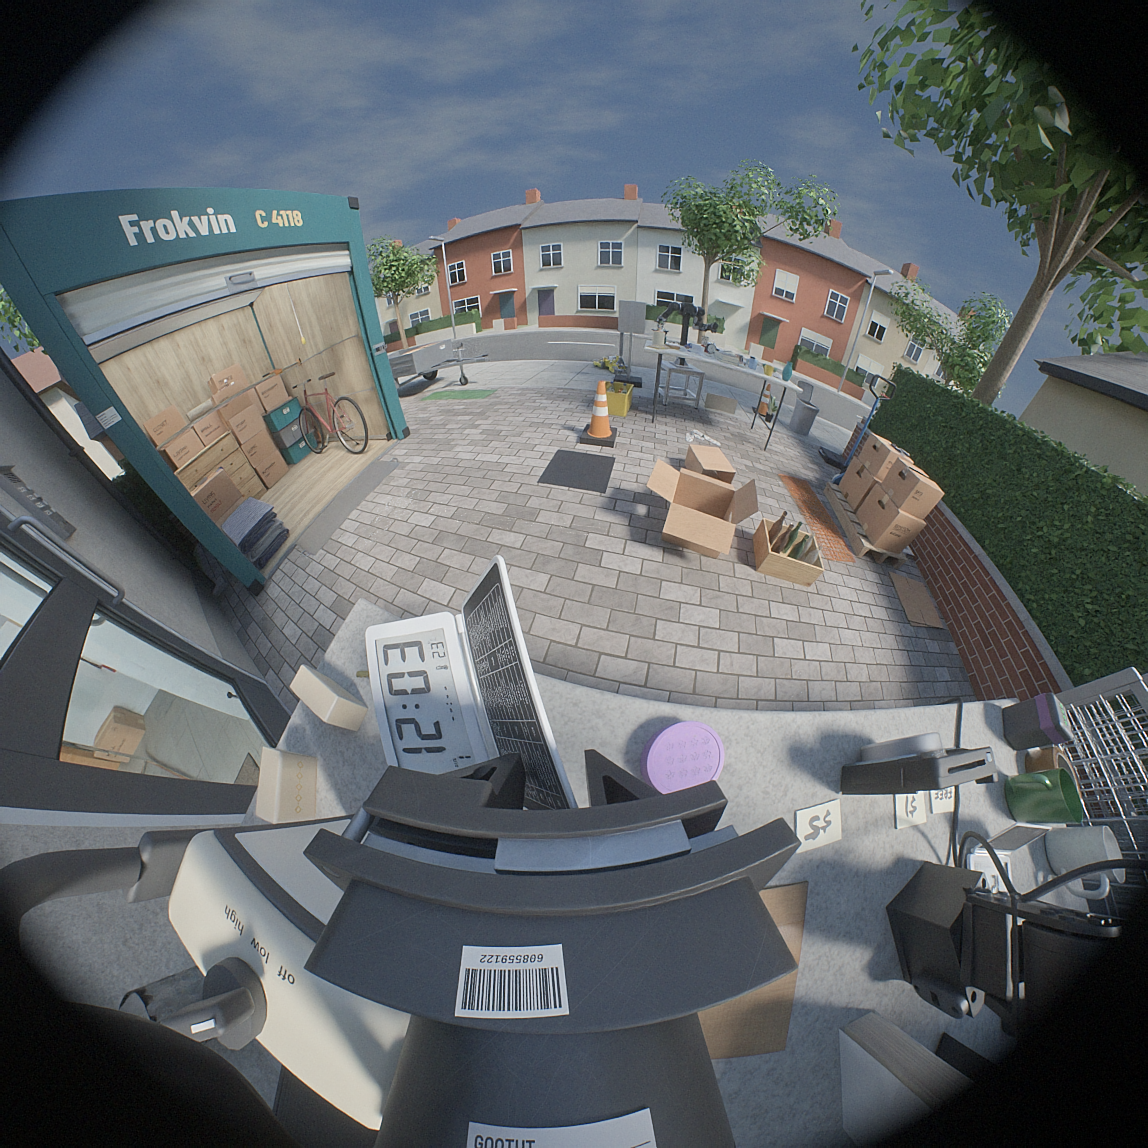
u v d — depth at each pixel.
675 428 2.400
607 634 1.111
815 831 0.102
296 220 0.523
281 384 2.117
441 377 4.316
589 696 0.247
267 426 2.121
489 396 3.142
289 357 1.943
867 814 0.090
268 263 0.573
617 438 2.226
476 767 0.071
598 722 0.228
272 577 1.290
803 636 0.986
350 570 1.349
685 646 1.048
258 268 0.540
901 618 0.895
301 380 2.198
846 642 0.906
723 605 1.162
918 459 1.193
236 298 1.014
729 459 2.047
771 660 0.941
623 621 1.149
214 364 1.247
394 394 2.157
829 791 0.126
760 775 0.163
